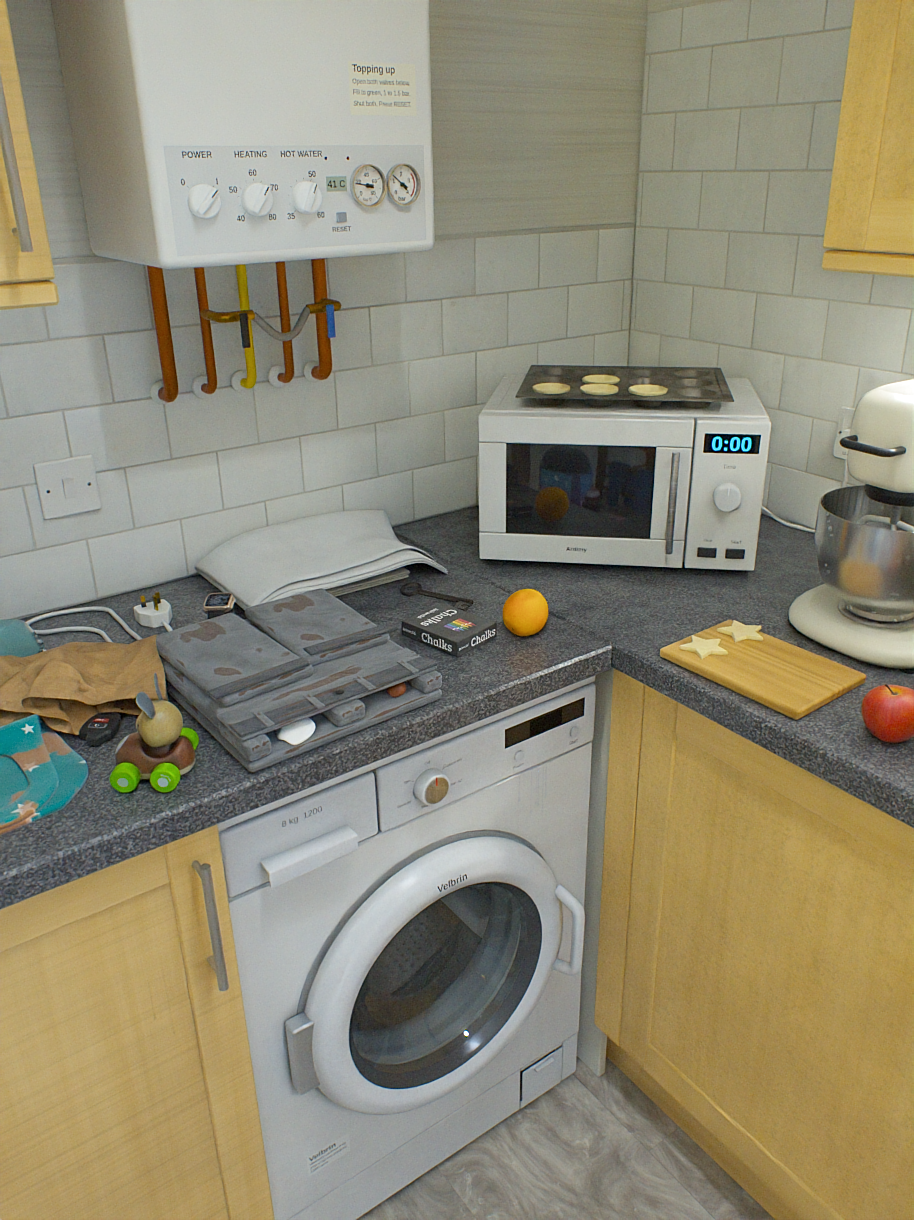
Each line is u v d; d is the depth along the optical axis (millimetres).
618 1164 1627
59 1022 1062
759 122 1660
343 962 1270
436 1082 1464
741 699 1225
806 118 1589
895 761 1094
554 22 1691
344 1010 1283
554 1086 1767
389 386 1728
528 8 1653
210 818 1060
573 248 1869
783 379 1751
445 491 1879
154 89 1092
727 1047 1431
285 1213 1422
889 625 1321
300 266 1558
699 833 1362
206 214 1158
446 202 1683
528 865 1418
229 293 1505
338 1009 1278
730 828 1309
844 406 1664
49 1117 1095
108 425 1463
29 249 1009
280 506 1679
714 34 1688
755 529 1540
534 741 1398
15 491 1416
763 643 1335
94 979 1070
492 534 1615
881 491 1271
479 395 1852
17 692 1192
